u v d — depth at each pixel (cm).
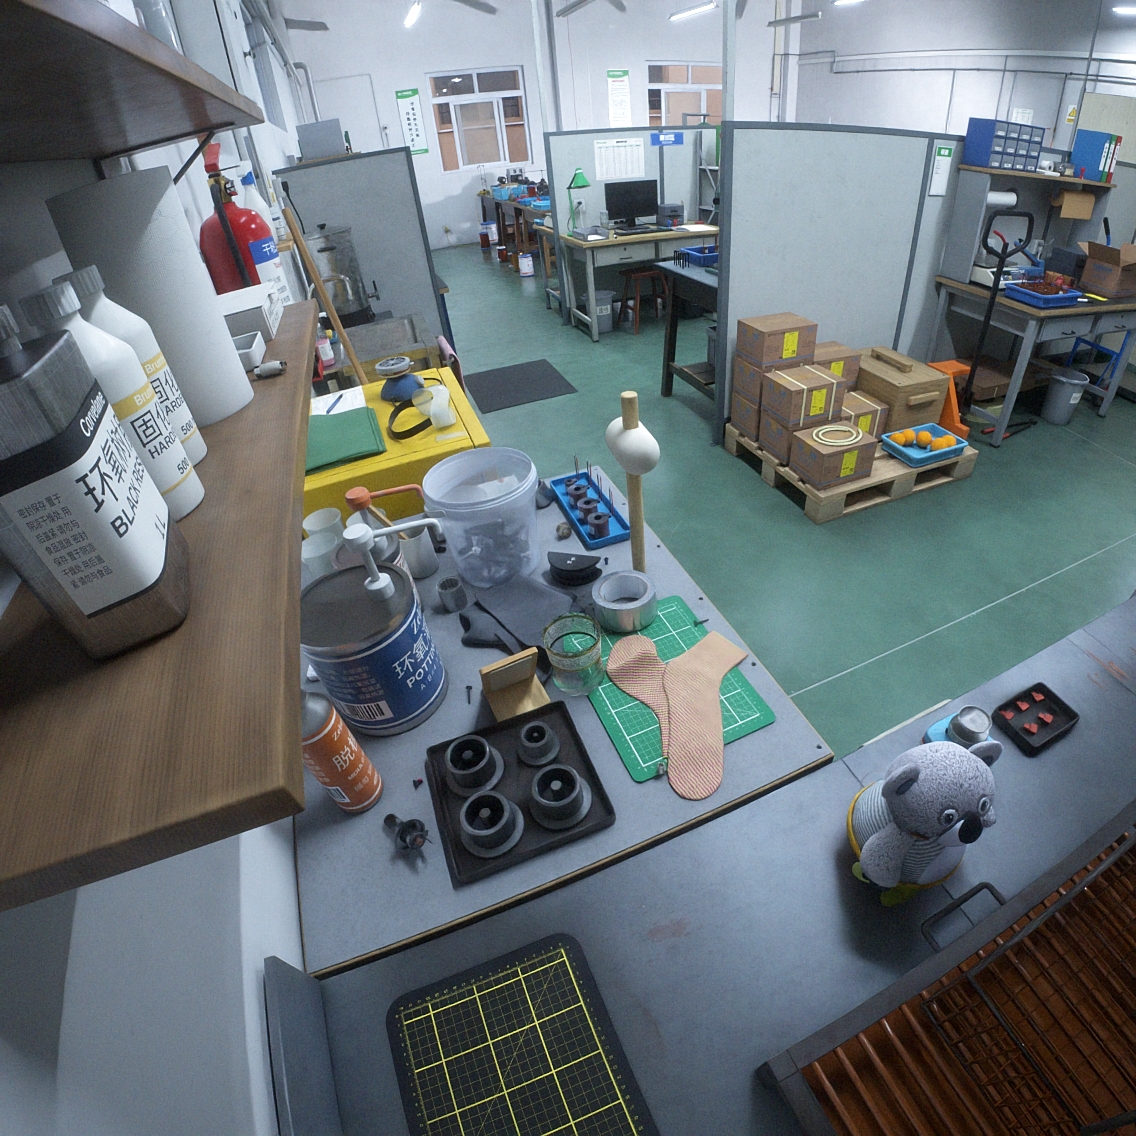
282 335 72.4
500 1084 48.9
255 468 42.7
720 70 970.6
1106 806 67.0
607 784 73.9
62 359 22.4
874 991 54.3
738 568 230.7
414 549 101.4
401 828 66.2
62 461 21.3
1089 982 45.1
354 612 72.0
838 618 208.1
